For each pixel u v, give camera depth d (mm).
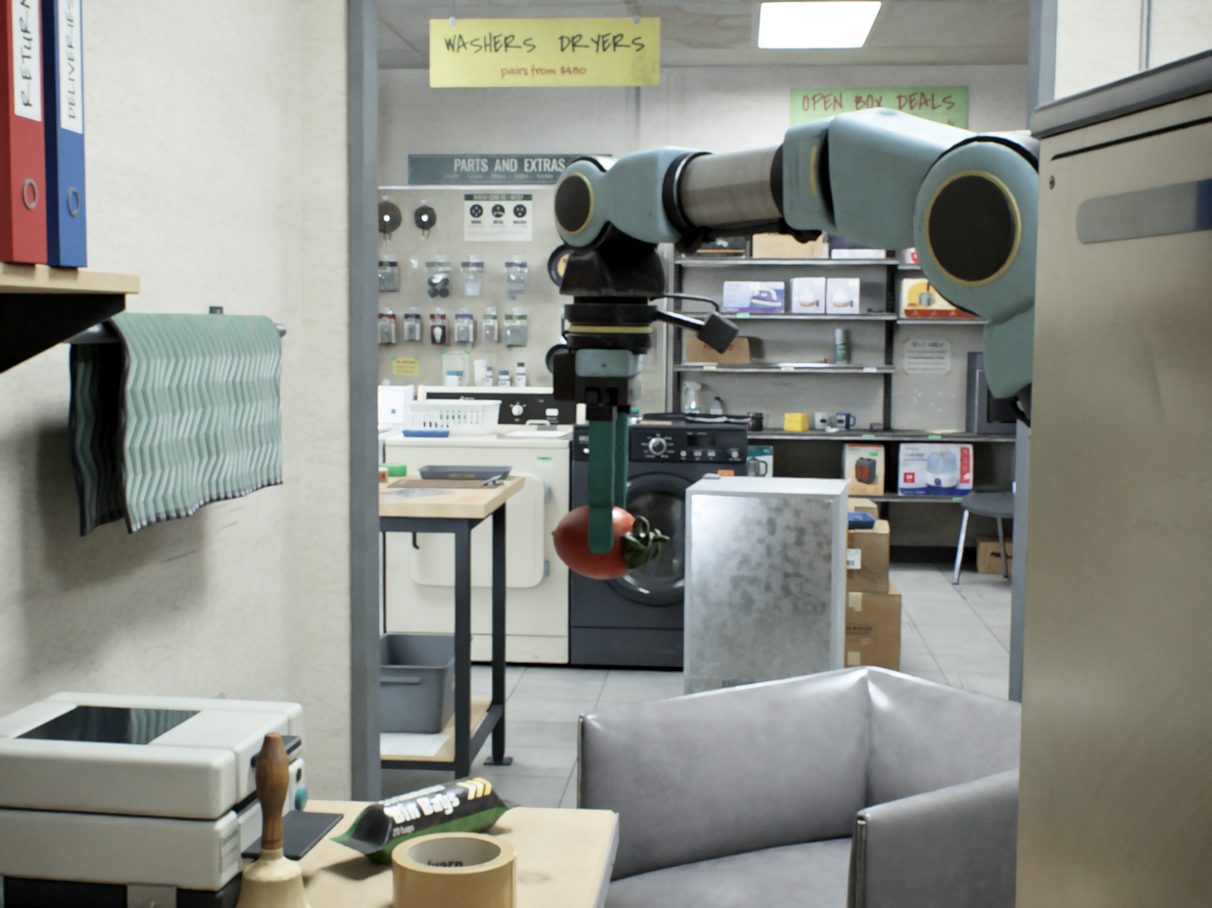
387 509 4211
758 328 9232
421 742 4455
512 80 6228
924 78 9022
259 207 2875
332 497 3197
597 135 9218
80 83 1363
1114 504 559
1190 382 506
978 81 8996
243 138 2776
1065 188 598
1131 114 552
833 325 9192
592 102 9203
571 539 1184
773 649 5011
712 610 5042
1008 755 2629
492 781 4781
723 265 9218
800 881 2509
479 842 1320
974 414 8808
